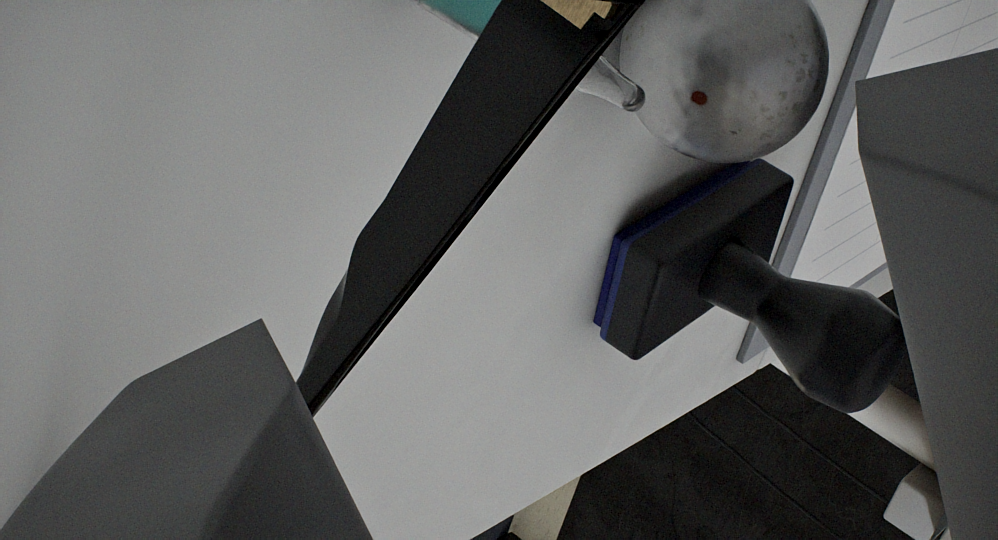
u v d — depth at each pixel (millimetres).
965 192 80
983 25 485
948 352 92
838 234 479
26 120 199
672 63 288
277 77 236
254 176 244
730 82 285
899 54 436
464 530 385
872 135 96
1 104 194
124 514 81
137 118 216
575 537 2759
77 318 229
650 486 2614
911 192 87
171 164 227
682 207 369
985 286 82
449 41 266
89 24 199
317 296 277
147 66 212
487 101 199
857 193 473
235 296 258
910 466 2273
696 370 454
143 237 231
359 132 260
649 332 366
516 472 391
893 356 351
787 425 2302
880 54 424
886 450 2294
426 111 272
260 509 81
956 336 90
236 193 243
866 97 107
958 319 88
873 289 558
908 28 431
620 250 358
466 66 201
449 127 203
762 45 284
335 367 219
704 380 465
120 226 225
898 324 352
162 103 218
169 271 240
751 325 468
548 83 194
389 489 341
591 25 191
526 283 338
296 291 271
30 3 189
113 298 233
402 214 209
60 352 230
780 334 360
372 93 257
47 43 195
